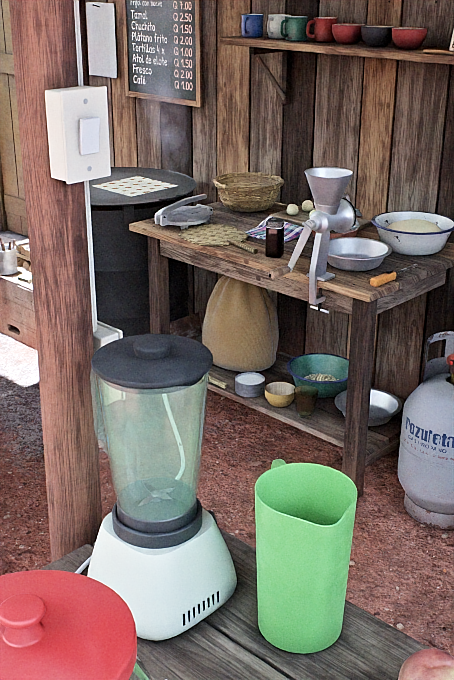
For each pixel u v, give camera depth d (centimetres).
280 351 402.2
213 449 321.7
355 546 268.3
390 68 309.7
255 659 114.4
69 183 112.5
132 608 115.8
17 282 399.4
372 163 326.0
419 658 104.6
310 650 114.7
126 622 75.0
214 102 372.4
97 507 138.6
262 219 329.7
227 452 319.8
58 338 125.1
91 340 128.5
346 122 329.1
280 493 118.2
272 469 116.0
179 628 116.6
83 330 126.1
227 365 341.4
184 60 375.6
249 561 133.0
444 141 331.3
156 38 383.5
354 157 331.1
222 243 300.0
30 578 80.2
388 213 303.9
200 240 303.3
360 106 322.9
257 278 294.1
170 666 113.2
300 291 282.4
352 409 279.6
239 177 352.4
